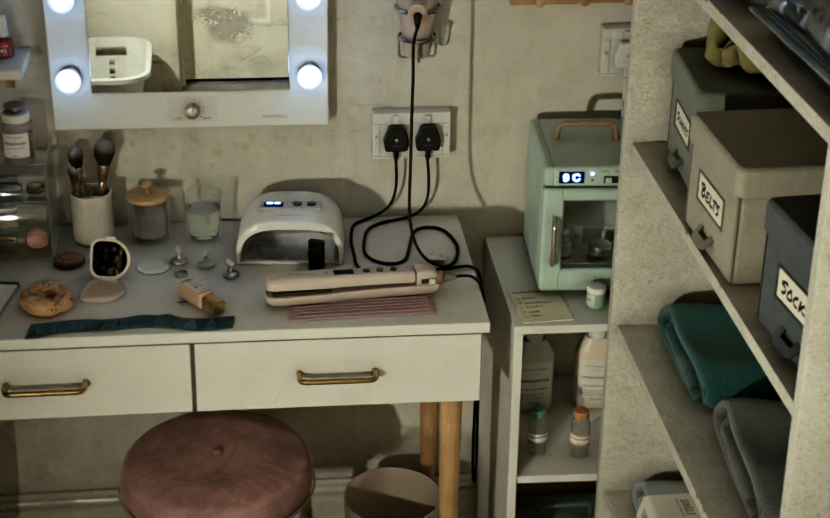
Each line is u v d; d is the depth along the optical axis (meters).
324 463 3.210
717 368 2.345
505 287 2.810
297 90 2.817
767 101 2.178
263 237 2.868
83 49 2.754
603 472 2.701
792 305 1.804
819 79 1.736
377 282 2.635
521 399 2.997
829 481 1.726
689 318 2.467
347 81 2.866
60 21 2.730
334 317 2.592
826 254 1.608
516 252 2.943
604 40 2.837
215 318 2.590
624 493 2.709
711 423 2.307
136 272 2.748
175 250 2.774
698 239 2.076
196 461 2.714
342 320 2.588
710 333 2.440
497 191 2.984
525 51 2.870
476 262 3.044
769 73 1.784
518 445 2.906
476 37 2.850
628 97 2.412
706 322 2.460
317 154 2.921
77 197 2.802
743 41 1.875
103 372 2.566
